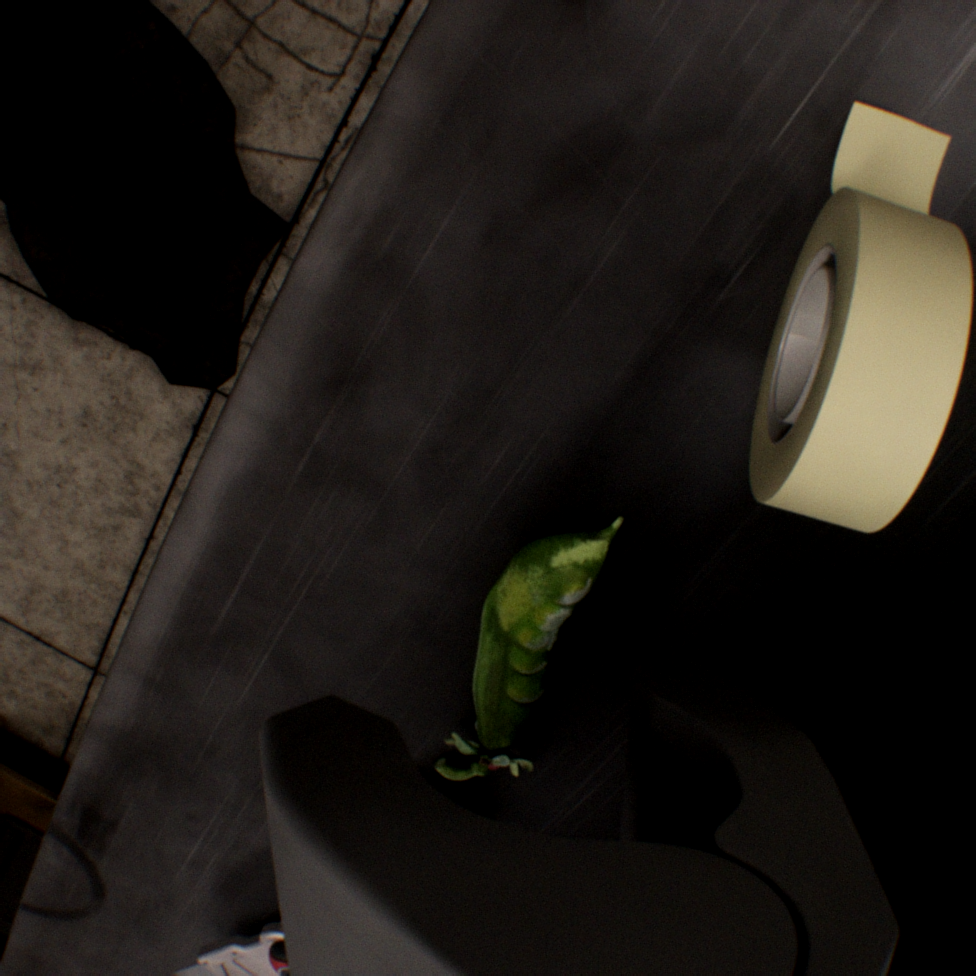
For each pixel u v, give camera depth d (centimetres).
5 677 177.8
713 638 26.4
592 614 26.6
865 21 17.6
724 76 18.8
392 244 21.9
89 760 33.8
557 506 24.9
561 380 23.1
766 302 21.2
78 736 183.2
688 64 18.8
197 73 112.5
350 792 18.6
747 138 19.4
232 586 28.1
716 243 20.7
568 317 22.2
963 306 15.9
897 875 30.6
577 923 15.4
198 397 137.2
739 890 16.0
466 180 20.8
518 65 19.3
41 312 133.5
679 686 22.6
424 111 20.1
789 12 17.8
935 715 26.7
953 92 18.0
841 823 17.3
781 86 18.7
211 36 109.3
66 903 40.0
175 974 39.6
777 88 18.7
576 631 27.0
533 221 21.1
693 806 21.2
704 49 18.5
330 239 22.0
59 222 125.9
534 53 19.1
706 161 19.8
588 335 22.4
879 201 17.2
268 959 36.6
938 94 18.1
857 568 24.5
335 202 21.5
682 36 18.5
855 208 16.8
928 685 26.2
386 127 20.5
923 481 22.9
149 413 139.9
